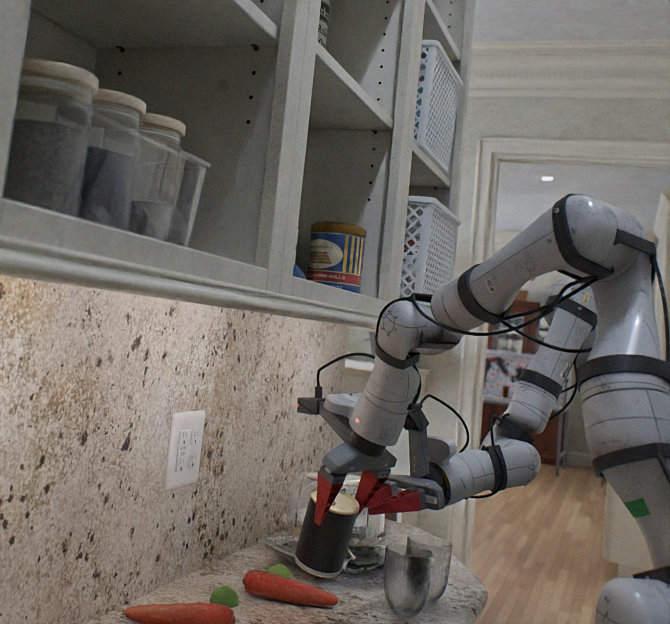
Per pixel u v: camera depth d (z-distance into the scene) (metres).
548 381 1.615
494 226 5.211
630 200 9.399
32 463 1.181
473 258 5.150
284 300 1.157
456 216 2.267
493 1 4.459
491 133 5.242
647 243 1.069
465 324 1.235
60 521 1.247
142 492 1.458
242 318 1.800
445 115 2.118
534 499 8.967
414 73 1.772
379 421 1.325
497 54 5.189
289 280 1.181
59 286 1.218
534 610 5.070
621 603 0.875
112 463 1.367
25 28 0.651
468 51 2.317
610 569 6.294
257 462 1.912
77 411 1.273
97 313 1.308
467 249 5.185
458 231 5.221
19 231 0.657
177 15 1.106
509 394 12.169
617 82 5.004
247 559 1.779
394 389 1.316
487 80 5.267
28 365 1.163
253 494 1.900
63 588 1.262
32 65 0.792
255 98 1.184
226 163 1.184
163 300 1.491
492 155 5.211
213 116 1.203
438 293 1.262
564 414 11.977
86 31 1.213
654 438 0.944
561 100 5.126
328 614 1.492
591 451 0.989
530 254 1.114
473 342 5.076
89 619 1.329
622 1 4.279
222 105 1.201
